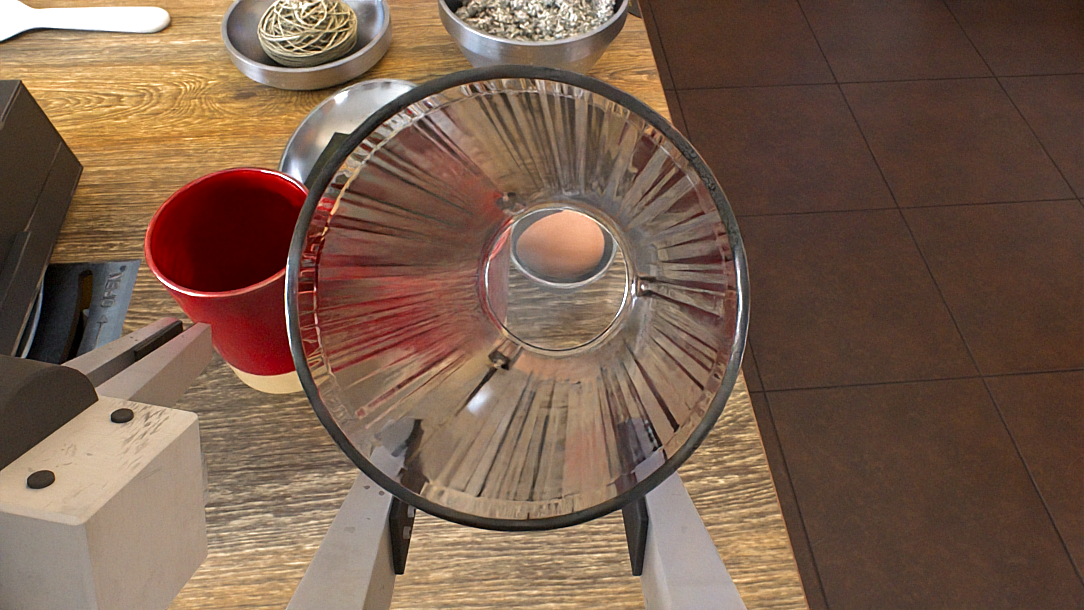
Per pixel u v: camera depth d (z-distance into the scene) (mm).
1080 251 1421
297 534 372
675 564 131
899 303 1341
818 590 1049
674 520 142
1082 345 1297
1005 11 1873
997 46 1789
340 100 535
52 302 447
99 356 280
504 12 557
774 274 1372
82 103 552
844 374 1253
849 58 1749
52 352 427
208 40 599
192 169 516
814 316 1320
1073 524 1112
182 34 602
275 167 519
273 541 370
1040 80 1717
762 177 1516
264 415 409
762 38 1786
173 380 289
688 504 146
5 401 184
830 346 1284
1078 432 1200
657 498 148
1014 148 1583
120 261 467
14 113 424
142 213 492
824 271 1379
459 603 355
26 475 185
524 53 507
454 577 362
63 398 205
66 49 588
